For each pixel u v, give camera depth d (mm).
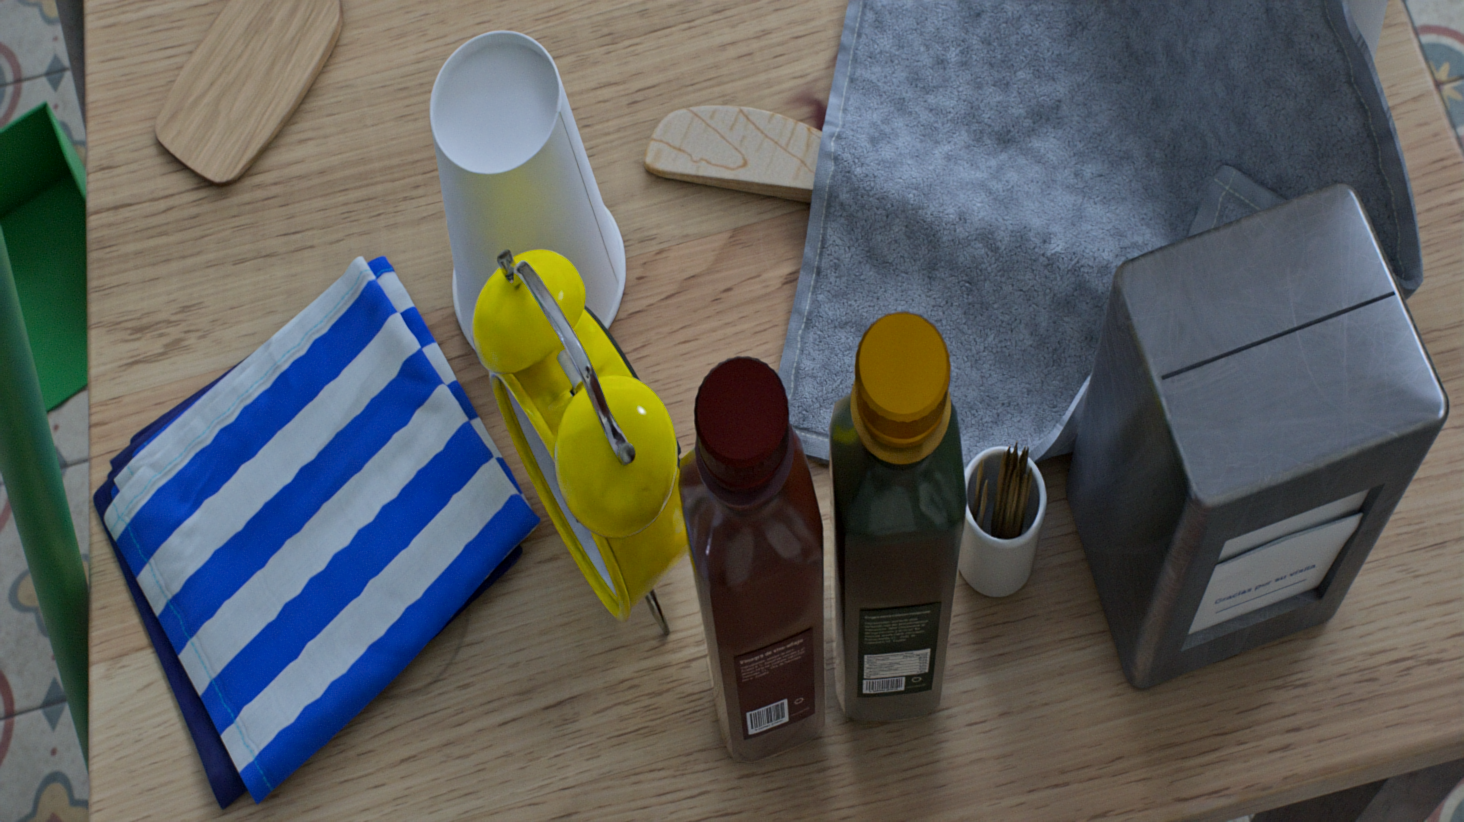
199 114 845
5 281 583
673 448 619
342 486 752
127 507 760
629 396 612
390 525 743
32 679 1550
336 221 819
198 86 851
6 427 637
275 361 781
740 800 692
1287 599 676
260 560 742
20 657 1560
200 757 715
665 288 790
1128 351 602
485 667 724
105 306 810
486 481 746
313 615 729
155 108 853
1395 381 577
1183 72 777
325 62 856
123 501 761
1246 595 653
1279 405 576
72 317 1695
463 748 710
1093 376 652
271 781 699
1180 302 595
